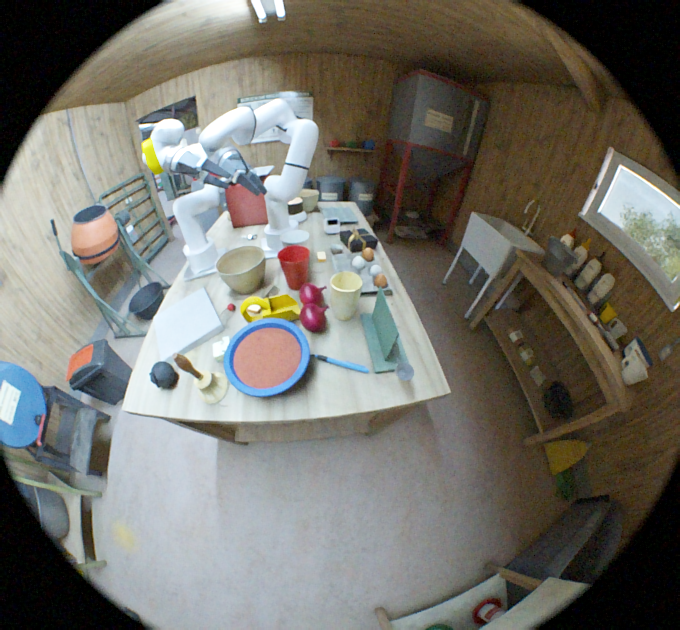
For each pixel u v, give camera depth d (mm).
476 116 1197
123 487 570
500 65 508
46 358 517
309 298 518
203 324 481
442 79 925
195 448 906
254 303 463
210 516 658
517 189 1268
